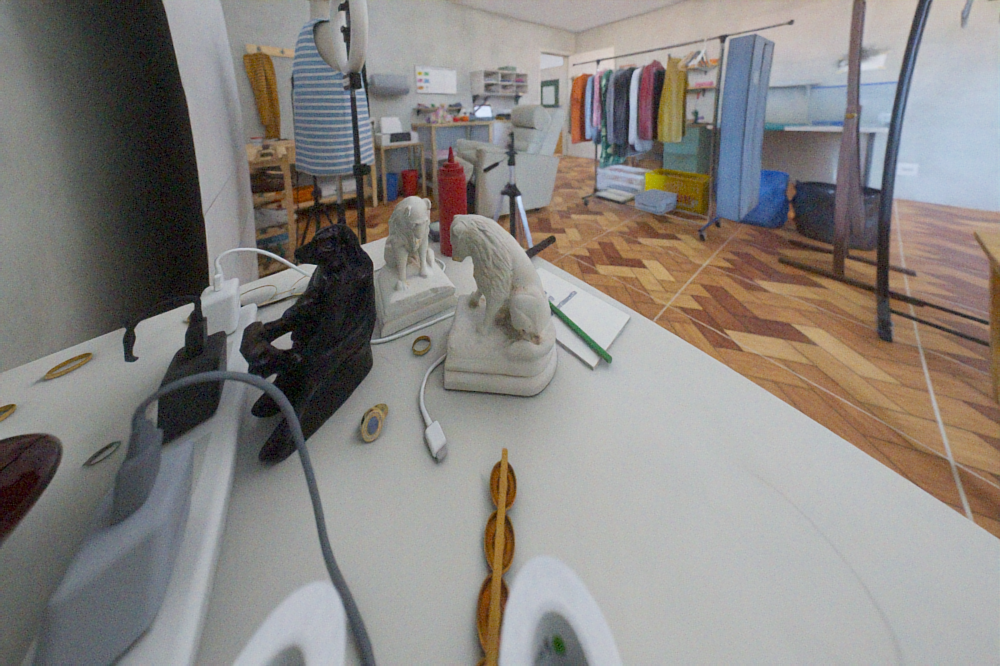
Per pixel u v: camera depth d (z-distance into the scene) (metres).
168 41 1.106
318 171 1.080
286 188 1.761
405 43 3.444
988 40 2.804
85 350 0.381
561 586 0.136
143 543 0.160
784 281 1.667
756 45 1.773
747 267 1.780
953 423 1.068
